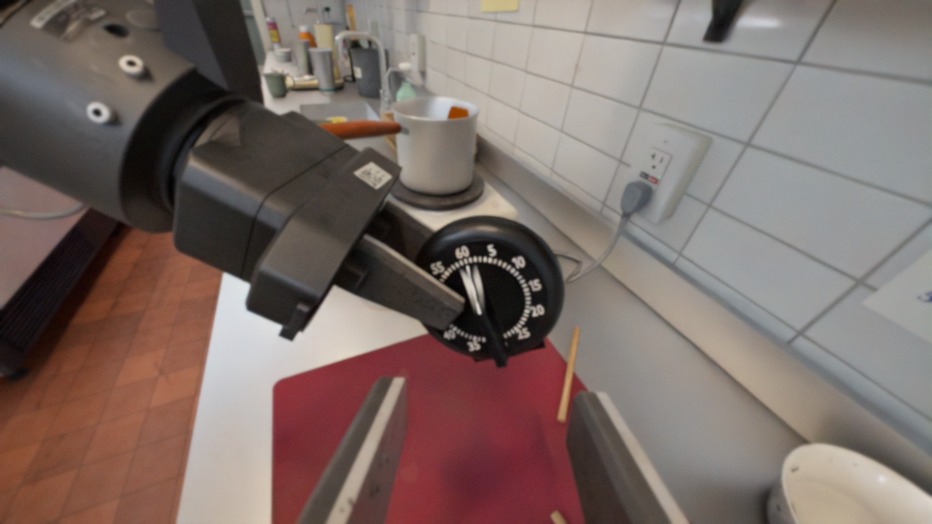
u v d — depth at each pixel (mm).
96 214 1784
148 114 105
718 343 404
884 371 296
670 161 403
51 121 99
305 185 130
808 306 337
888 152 265
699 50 377
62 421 1146
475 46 835
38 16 96
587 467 76
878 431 287
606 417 79
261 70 5297
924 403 277
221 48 113
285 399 346
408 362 389
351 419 333
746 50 336
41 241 1378
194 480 287
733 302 404
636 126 471
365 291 154
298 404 343
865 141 276
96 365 1322
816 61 291
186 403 1221
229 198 112
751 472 315
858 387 314
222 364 378
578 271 538
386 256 144
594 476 72
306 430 323
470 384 371
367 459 63
